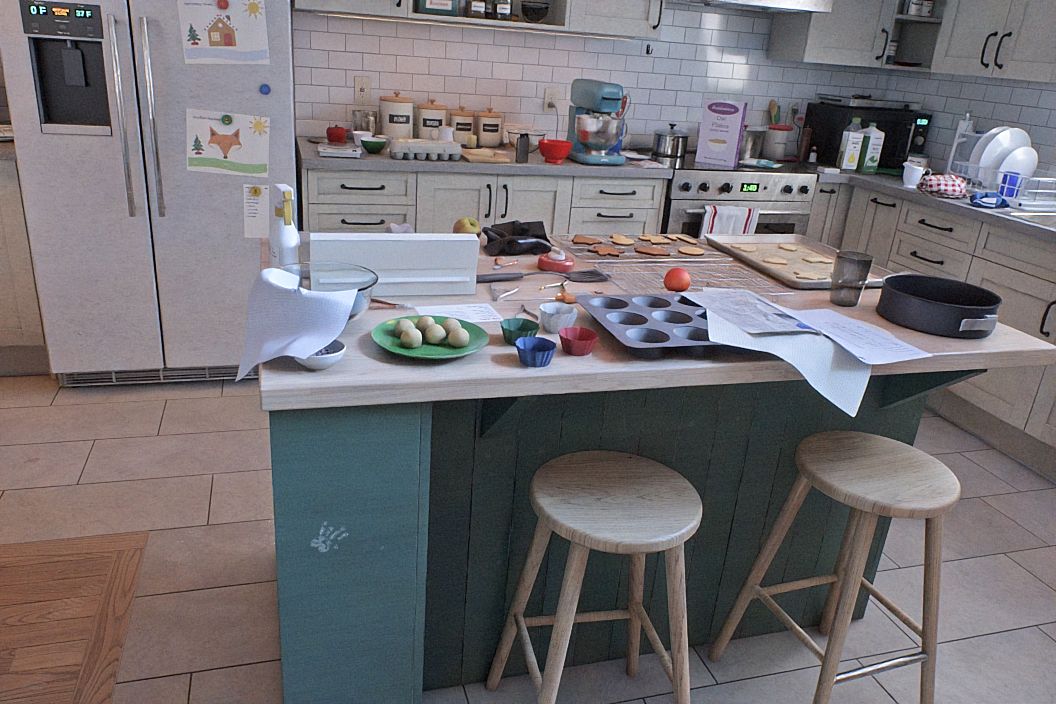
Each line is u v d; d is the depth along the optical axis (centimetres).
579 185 352.7
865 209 382.9
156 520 237.2
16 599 201.8
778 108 429.2
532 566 166.6
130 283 296.0
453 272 162.3
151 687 178.9
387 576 138.1
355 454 127.4
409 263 158.5
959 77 399.7
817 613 213.3
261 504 249.1
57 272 287.4
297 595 134.2
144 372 317.6
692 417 176.1
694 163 379.5
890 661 173.0
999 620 223.4
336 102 366.5
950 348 156.5
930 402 358.0
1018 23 329.7
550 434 166.9
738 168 374.7
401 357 131.3
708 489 185.4
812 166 394.6
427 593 173.3
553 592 183.6
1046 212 321.8
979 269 322.4
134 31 266.4
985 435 330.7
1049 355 162.2
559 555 180.0
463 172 331.5
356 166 318.1
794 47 396.1
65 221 281.9
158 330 305.4
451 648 181.1
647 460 163.3
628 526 140.6
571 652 192.5
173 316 304.9
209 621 199.7
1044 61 320.3
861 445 177.6
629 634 185.3
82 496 245.9
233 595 209.2
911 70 409.0
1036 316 300.0
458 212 342.3
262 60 280.6
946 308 161.1
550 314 145.5
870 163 391.9
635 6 356.8
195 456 272.9
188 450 276.3
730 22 406.4
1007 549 257.1
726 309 157.4
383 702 148.5
